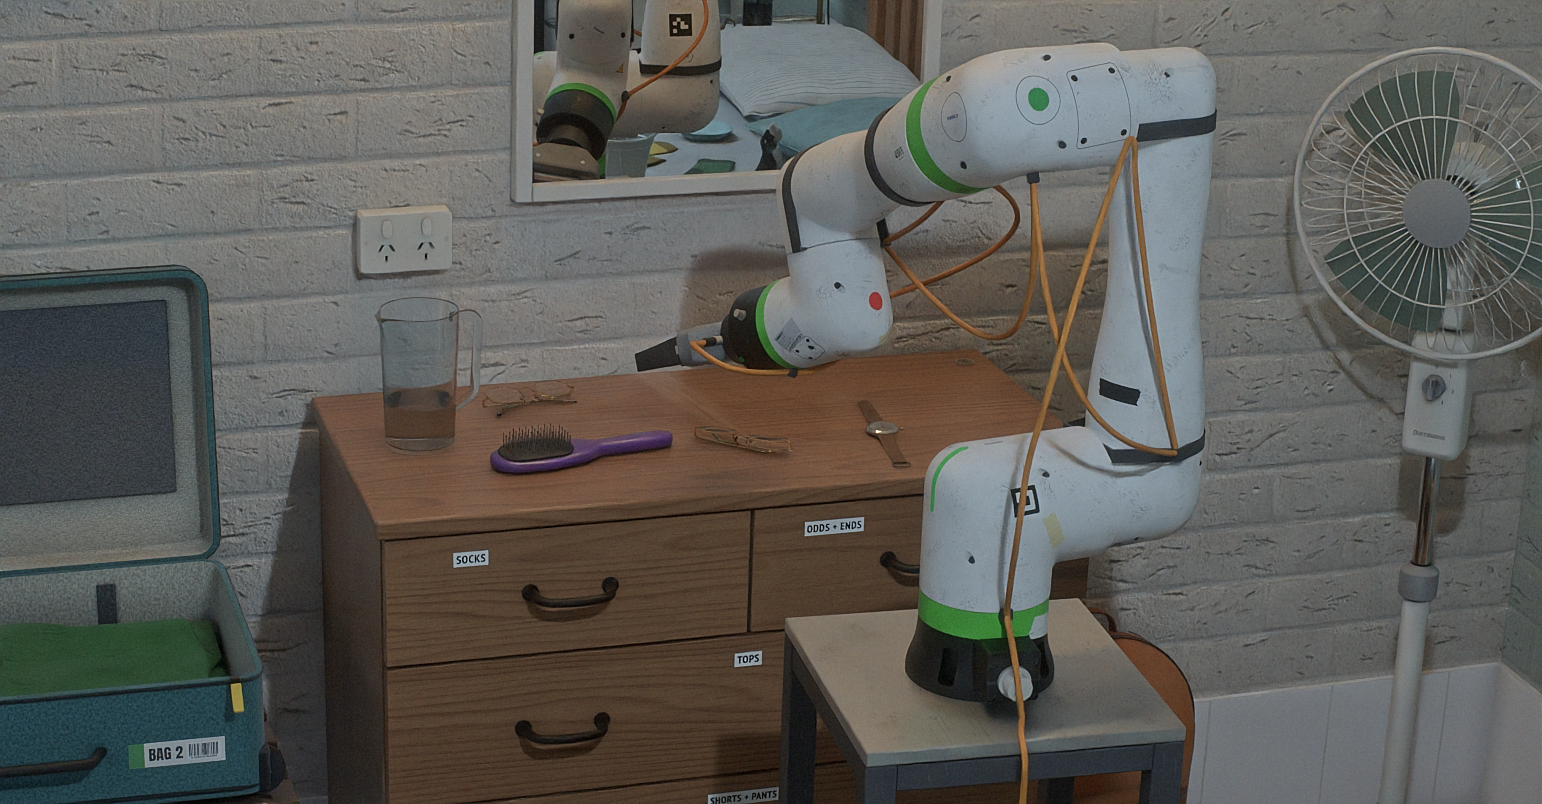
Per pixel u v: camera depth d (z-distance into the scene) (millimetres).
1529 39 4154
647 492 3489
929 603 3071
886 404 3804
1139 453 3062
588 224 3815
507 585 3459
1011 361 4068
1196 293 3058
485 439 3637
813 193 3238
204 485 3703
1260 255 4134
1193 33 3989
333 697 3839
